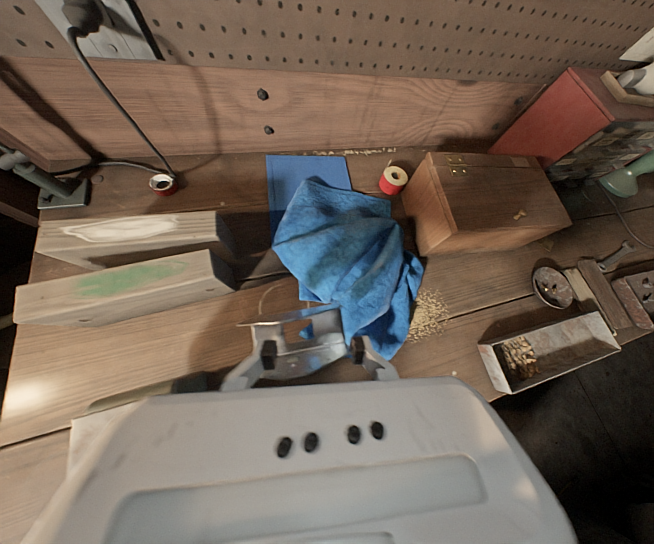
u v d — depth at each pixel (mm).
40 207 317
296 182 418
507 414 1209
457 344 367
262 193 400
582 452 1211
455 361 356
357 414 100
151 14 226
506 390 330
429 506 75
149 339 290
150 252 272
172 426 91
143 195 358
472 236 343
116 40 231
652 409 1385
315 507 73
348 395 108
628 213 585
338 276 295
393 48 308
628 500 1110
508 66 376
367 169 468
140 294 231
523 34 333
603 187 606
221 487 76
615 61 420
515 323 402
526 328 402
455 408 105
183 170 387
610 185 598
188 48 256
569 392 1322
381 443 90
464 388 115
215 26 245
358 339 158
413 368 340
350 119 411
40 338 270
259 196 397
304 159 441
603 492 1098
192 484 75
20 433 239
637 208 603
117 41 232
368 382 117
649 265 527
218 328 310
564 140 415
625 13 341
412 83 376
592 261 483
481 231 327
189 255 252
